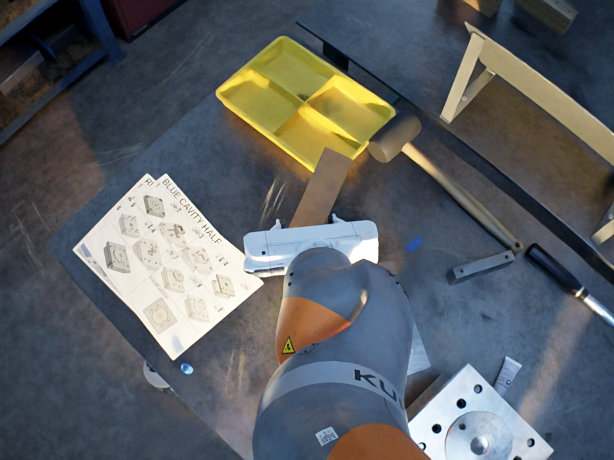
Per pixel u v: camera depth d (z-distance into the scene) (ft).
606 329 3.042
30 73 6.179
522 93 3.578
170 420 5.244
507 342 3.009
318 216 2.794
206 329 2.996
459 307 3.082
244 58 6.906
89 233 3.187
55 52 6.189
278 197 3.306
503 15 3.855
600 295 3.122
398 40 3.708
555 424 2.831
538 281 3.149
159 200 3.276
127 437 5.155
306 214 2.792
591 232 3.206
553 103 2.993
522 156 3.389
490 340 3.013
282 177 3.356
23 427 5.114
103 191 3.295
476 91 3.550
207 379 2.897
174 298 3.055
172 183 3.321
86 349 5.475
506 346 3.001
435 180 3.377
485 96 3.553
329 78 3.602
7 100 6.026
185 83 6.744
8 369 5.339
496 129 3.458
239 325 3.014
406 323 1.796
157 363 2.918
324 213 2.792
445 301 3.093
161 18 7.129
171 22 7.139
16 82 6.086
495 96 3.557
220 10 7.228
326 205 2.788
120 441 5.135
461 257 3.194
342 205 3.297
